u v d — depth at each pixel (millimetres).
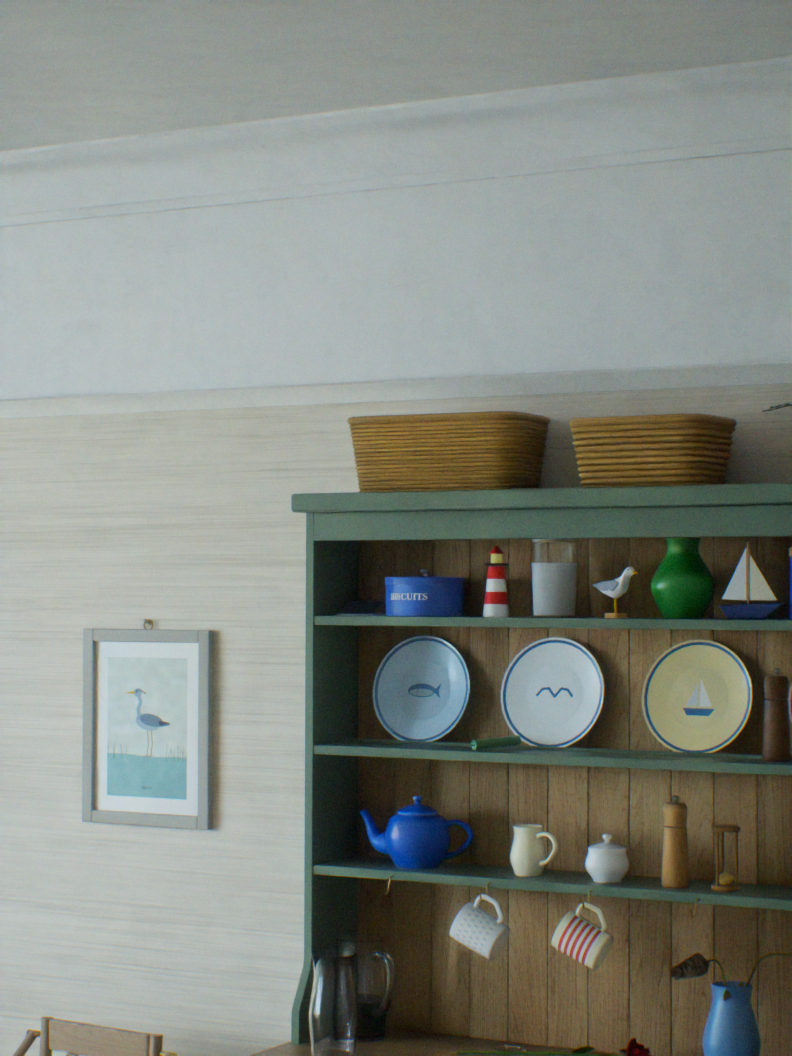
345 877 4720
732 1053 4146
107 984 5125
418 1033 4659
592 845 4360
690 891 4210
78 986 5166
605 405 4554
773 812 4313
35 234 5295
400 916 4710
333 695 4684
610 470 4284
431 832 4513
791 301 4365
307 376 4909
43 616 5249
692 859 4392
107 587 5159
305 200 4925
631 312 4532
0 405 5308
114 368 5168
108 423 5172
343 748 4573
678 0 3828
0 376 5334
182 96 4584
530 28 4022
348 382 4831
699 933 4380
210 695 4992
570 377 4575
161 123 4849
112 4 3867
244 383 4990
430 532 4483
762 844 4322
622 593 4346
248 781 4953
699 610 4265
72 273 5237
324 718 4649
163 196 5081
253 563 4964
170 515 5078
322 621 4606
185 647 5033
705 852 4379
